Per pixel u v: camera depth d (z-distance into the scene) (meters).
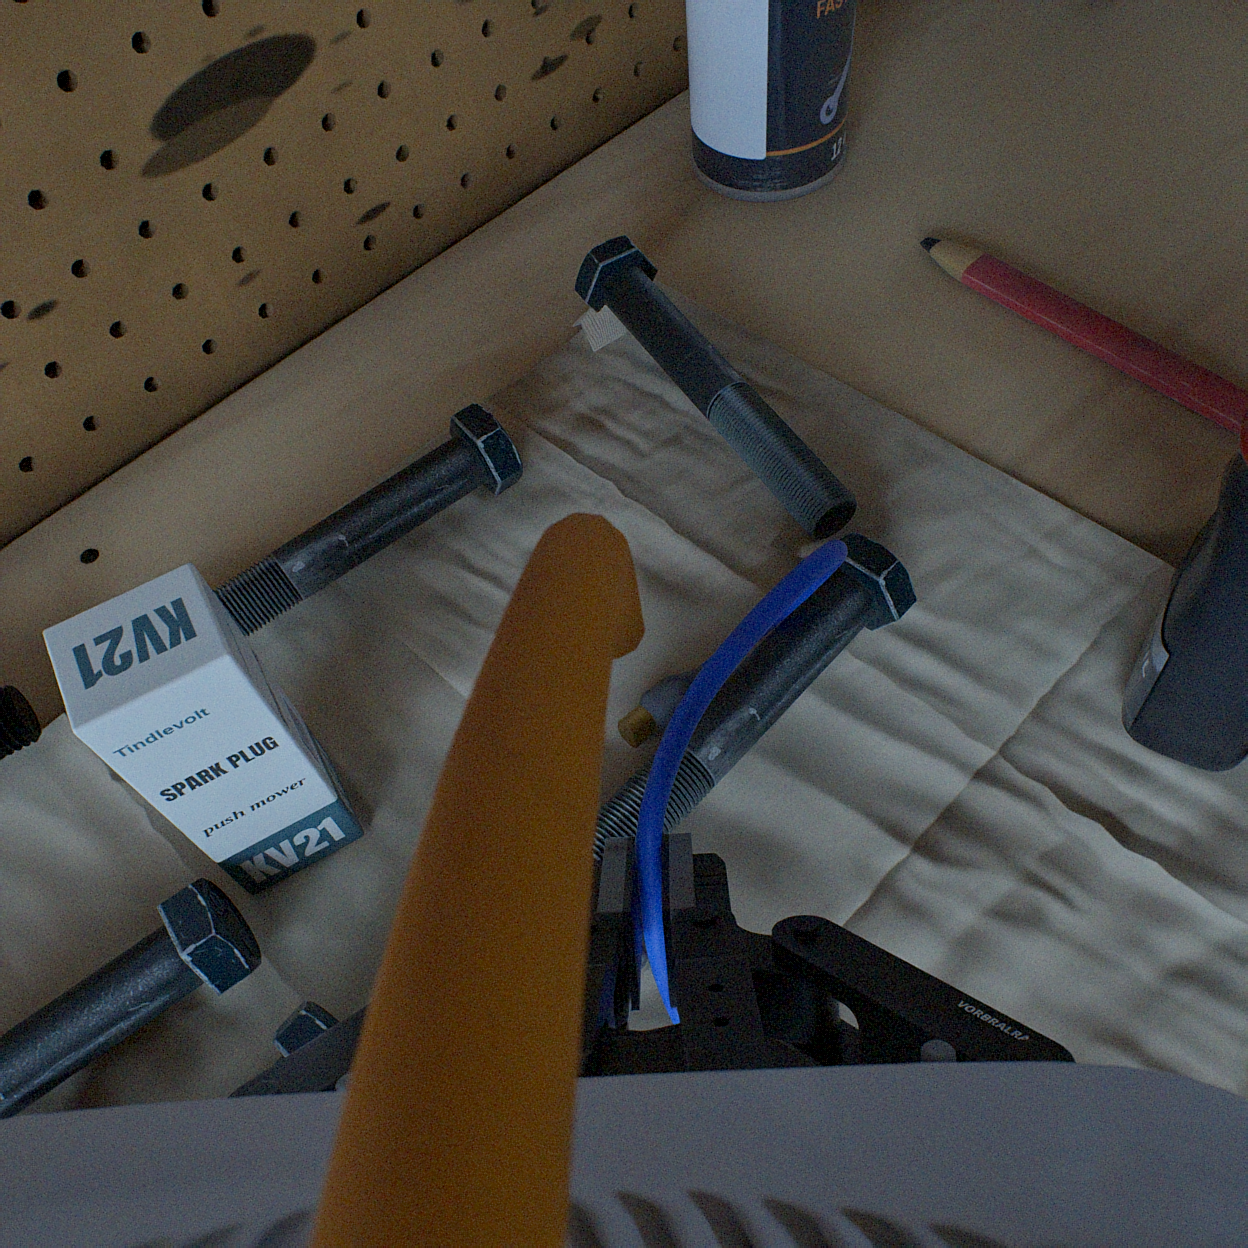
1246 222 0.411
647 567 0.345
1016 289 0.393
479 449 0.346
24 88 0.310
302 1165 0.058
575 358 0.402
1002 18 0.504
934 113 0.468
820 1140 0.056
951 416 0.371
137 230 0.357
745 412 0.352
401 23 0.384
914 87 0.480
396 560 0.356
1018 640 0.318
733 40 0.394
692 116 0.441
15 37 0.302
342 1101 0.062
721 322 0.406
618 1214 0.053
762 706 0.291
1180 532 0.336
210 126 0.355
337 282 0.427
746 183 0.440
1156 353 0.368
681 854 0.231
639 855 0.237
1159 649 0.264
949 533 0.342
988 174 0.441
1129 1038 0.256
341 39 0.370
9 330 0.346
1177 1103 0.058
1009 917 0.274
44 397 0.367
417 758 0.314
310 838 0.287
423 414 0.395
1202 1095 0.060
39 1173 0.059
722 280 0.421
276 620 0.347
